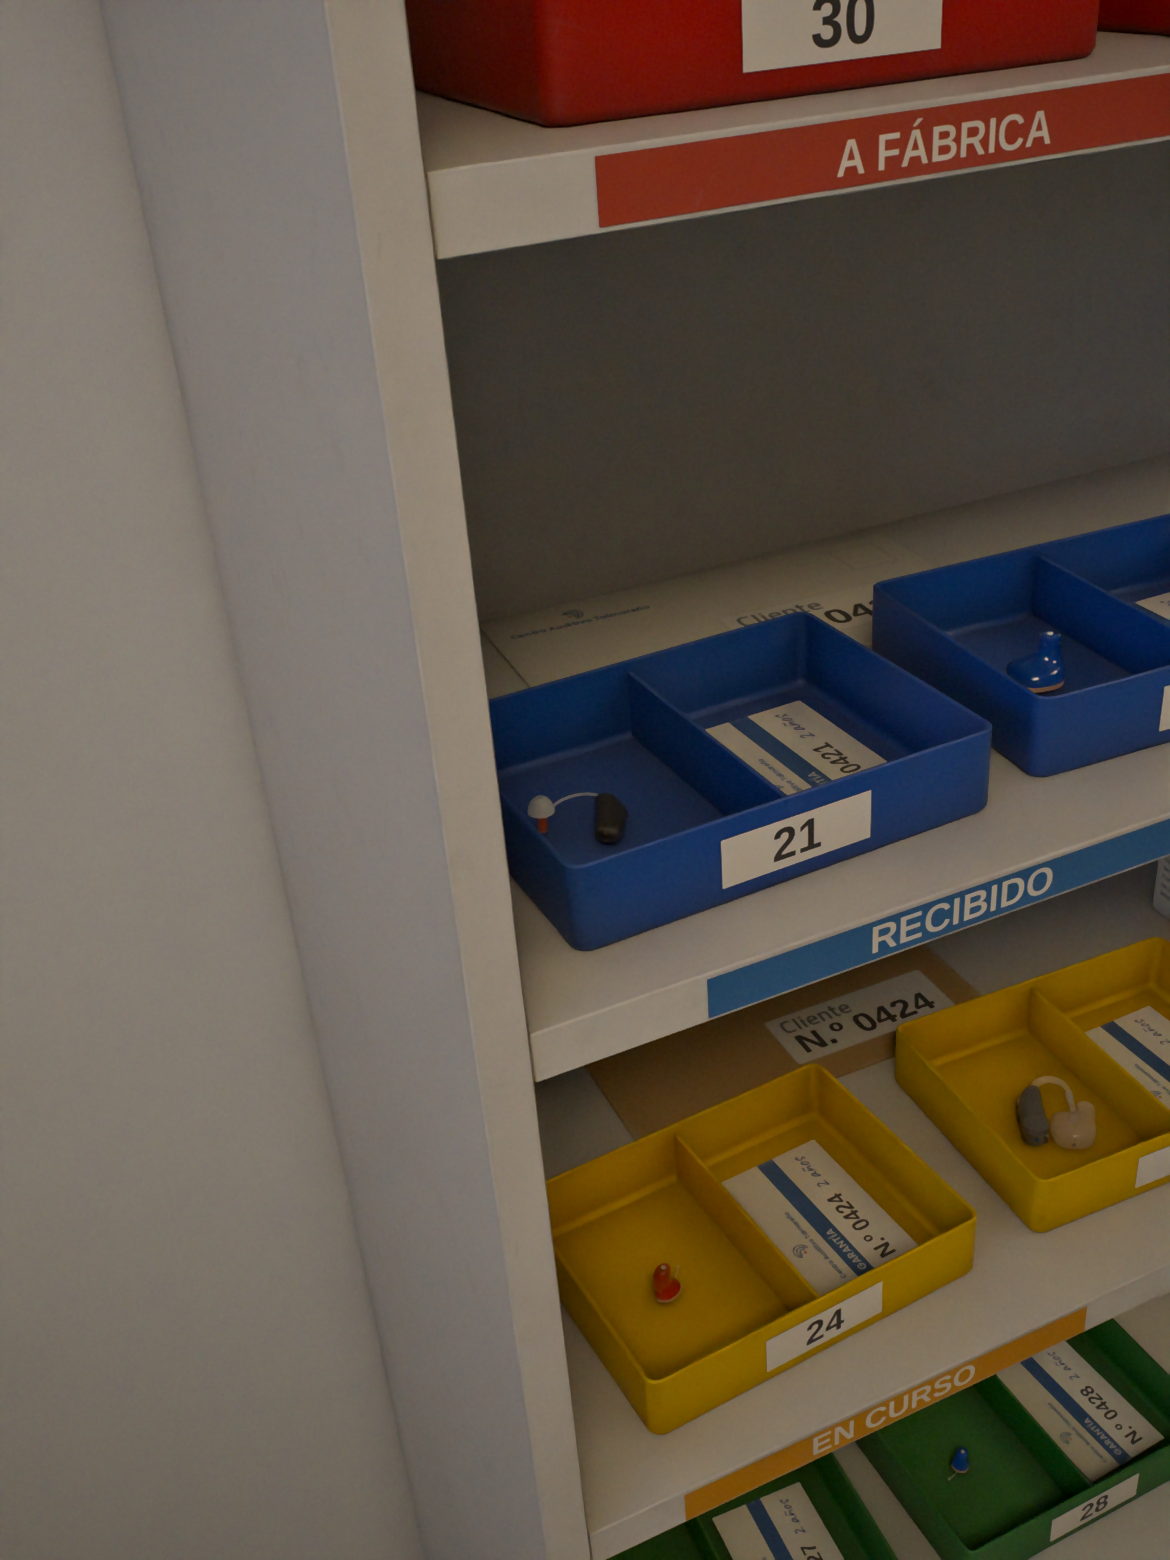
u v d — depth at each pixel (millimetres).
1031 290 794
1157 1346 958
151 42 502
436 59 457
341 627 477
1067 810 565
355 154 339
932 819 555
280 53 364
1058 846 545
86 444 642
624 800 589
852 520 810
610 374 715
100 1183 808
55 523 651
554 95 388
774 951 505
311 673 544
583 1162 778
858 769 591
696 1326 683
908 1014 858
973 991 871
